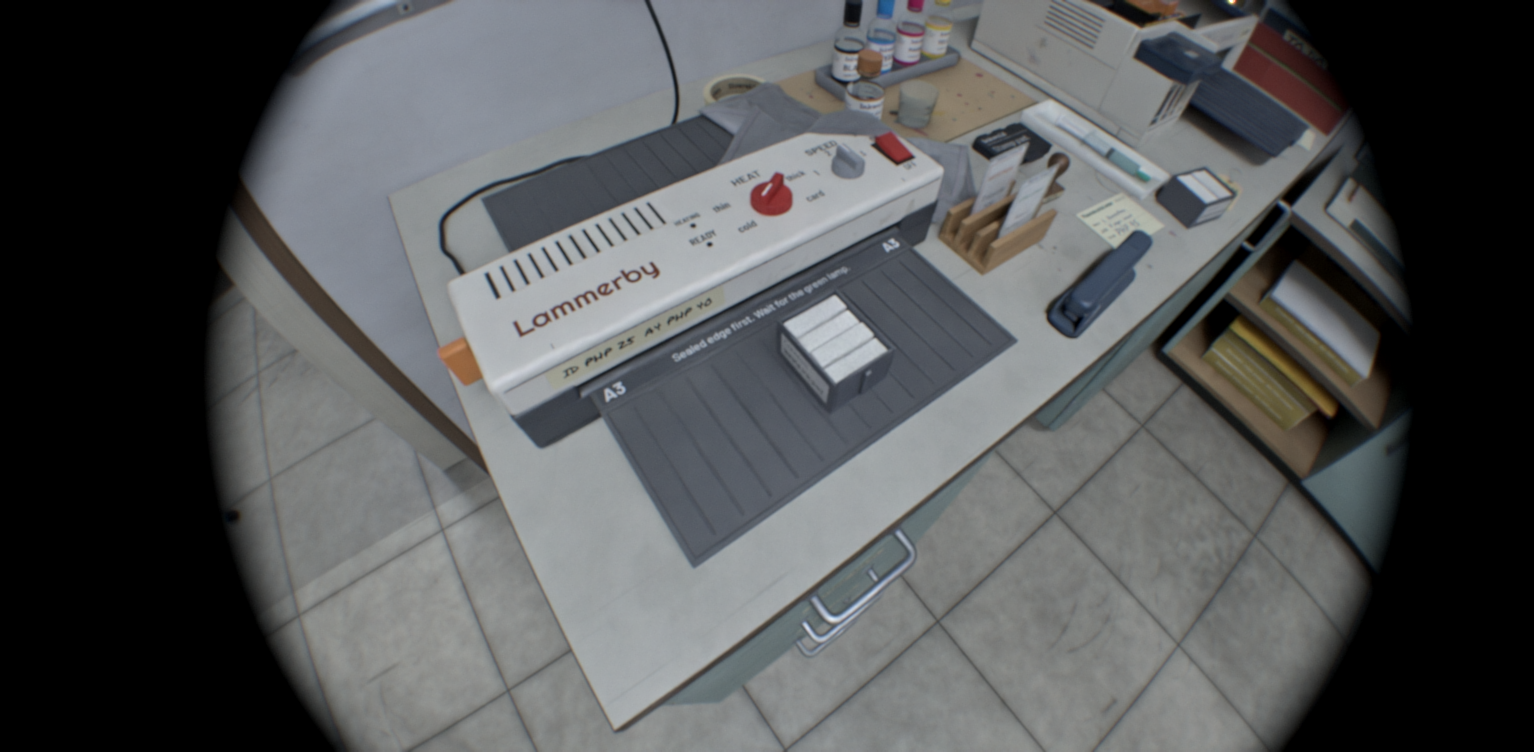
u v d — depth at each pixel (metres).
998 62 0.830
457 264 0.529
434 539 1.115
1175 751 0.952
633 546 0.392
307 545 1.073
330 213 0.563
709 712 0.976
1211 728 0.974
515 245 0.494
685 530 0.357
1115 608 1.117
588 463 0.426
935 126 0.714
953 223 0.572
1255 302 1.183
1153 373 1.479
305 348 0.772
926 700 1.007
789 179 0.480
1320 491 1.168
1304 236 1.354
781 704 0.992
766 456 0.390
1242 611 1.114
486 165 0.629
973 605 1.113
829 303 0.419
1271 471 1.320
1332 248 0.922
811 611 0.647
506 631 1.026
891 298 0.482
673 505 0.366
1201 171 0.649
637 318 0.389
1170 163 0.719
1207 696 1.012
